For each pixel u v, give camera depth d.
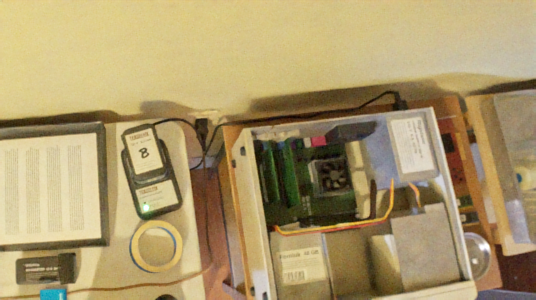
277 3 0.591
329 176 0.963
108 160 0.941
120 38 0.638
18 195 0.914
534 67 0.987
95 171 0.927
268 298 0.808
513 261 1.594
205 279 1.589
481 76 1.013
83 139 0.944
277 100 1.018
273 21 0.640
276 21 0.641
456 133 1.045
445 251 0.825
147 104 0.938
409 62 0.868
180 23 0.616
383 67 0.880
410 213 0.906
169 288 0.878
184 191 0.925
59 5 0.534
